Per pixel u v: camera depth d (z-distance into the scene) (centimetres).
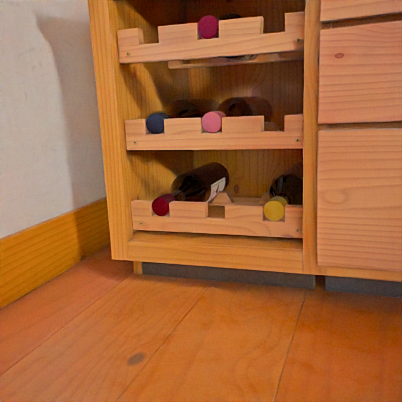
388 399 52.7
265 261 75.1
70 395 55.6
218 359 61.3
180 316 73.5
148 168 92.8
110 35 75.2
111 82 76.8
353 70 63.4
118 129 78.3
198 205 80.1
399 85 62.1
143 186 90.9
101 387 56.7
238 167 112.6
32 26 87.1
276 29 103.4
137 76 87.5
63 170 96.2
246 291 81.7
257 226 77.5
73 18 98.6
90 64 104.6
